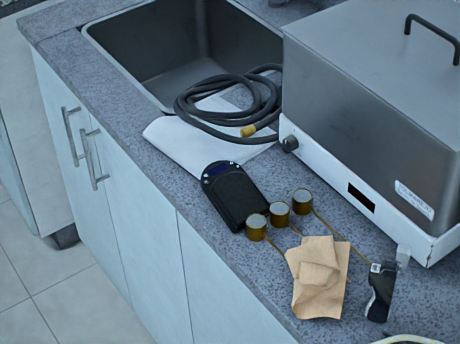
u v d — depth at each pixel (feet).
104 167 4.976
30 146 6.377
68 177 6.218
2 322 6.698
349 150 3.391
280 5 5.128
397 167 3.114
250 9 5.137
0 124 6.042
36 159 6.506
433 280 3.252
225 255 3.455
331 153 3.542
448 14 3.517
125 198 4.843
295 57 3.444
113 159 4.685
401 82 3.083
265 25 4.974
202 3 5.573
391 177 3.185
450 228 3.133
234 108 4.251
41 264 7.245
